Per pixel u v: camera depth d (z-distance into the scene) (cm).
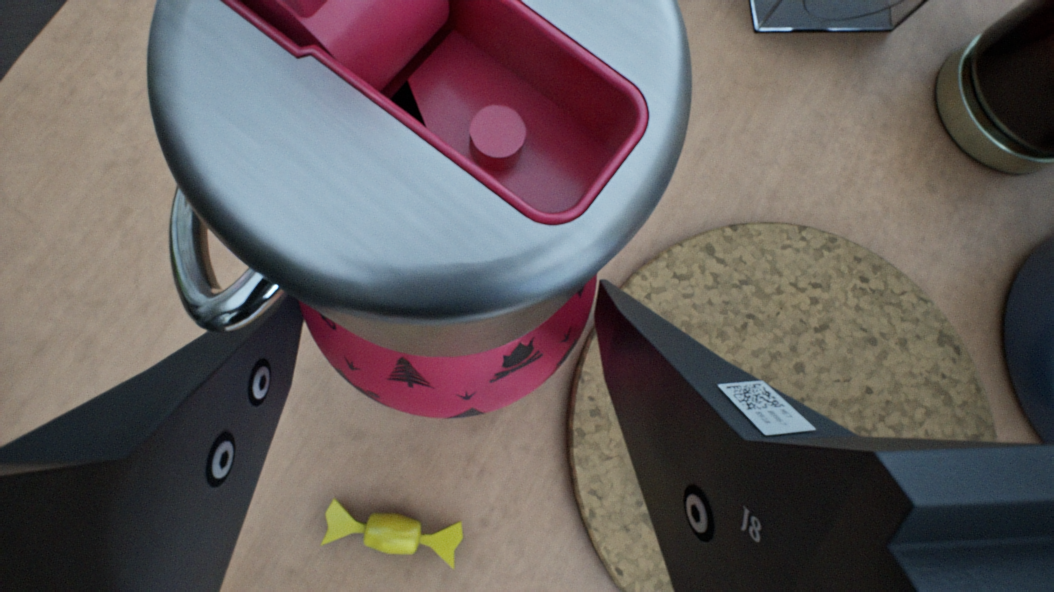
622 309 11.3
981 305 27.6
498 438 24.3
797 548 6.8
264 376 10.2
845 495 6.0
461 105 5.7
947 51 30.4
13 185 24.5
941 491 5.2
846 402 25.0
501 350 9.3
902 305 26.2
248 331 9.8
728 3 29.8
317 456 23.5
